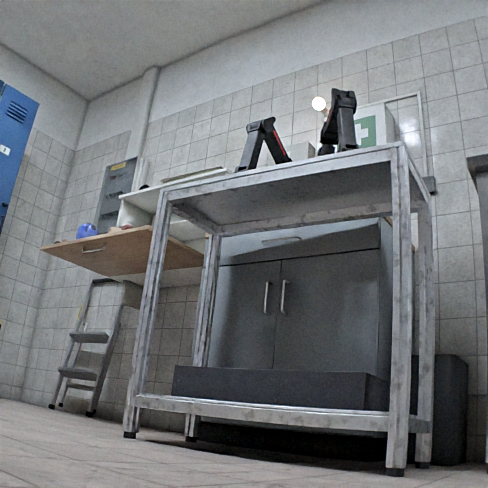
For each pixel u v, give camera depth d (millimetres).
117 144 3740
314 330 1706
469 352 1767
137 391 1524
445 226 2000
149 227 2017
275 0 2976
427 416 1310
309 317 1736
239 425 1770
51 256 3772
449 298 1890
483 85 2085
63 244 2355
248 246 2015
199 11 3148
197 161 3103
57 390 2955
